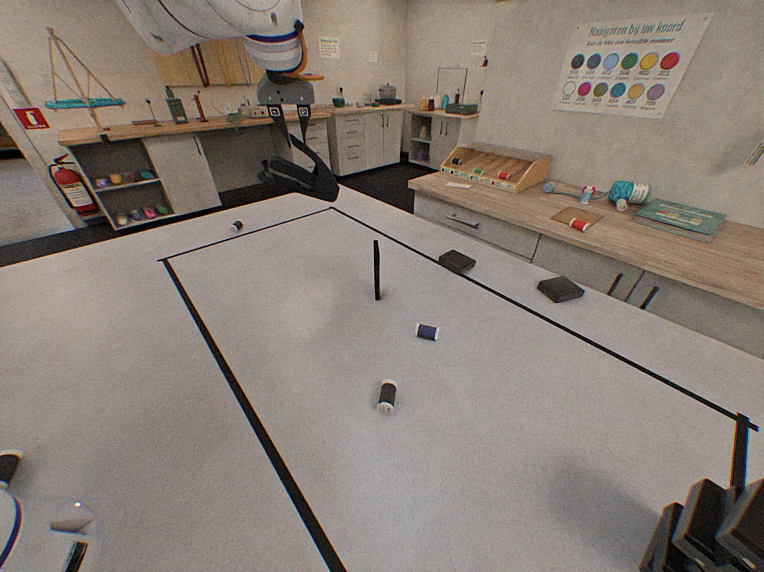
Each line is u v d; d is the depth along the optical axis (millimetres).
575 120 1313
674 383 585
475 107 3817
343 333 694
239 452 480
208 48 2957
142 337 683
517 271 905
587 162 1341
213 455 476
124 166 2878
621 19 1090
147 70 2764
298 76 508
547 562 374
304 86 546
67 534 355
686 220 1019
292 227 1151
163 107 2951
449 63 4074
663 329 706
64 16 2331
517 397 560
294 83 537
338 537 393
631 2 1056
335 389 574
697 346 663
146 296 805
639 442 493
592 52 1181
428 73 4367
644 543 389
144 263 939
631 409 541
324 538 392
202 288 834
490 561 374
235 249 1012
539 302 786
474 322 725
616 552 382
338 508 419
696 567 314
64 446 487
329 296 806
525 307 770
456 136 3855
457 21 3782
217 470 458
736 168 1027
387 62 4363
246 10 264
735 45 932
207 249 1012
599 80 1198
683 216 1047
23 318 734
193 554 379
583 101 1262
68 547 349
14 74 2296
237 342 671
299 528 401
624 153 1233
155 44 357
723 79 974
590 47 1179
